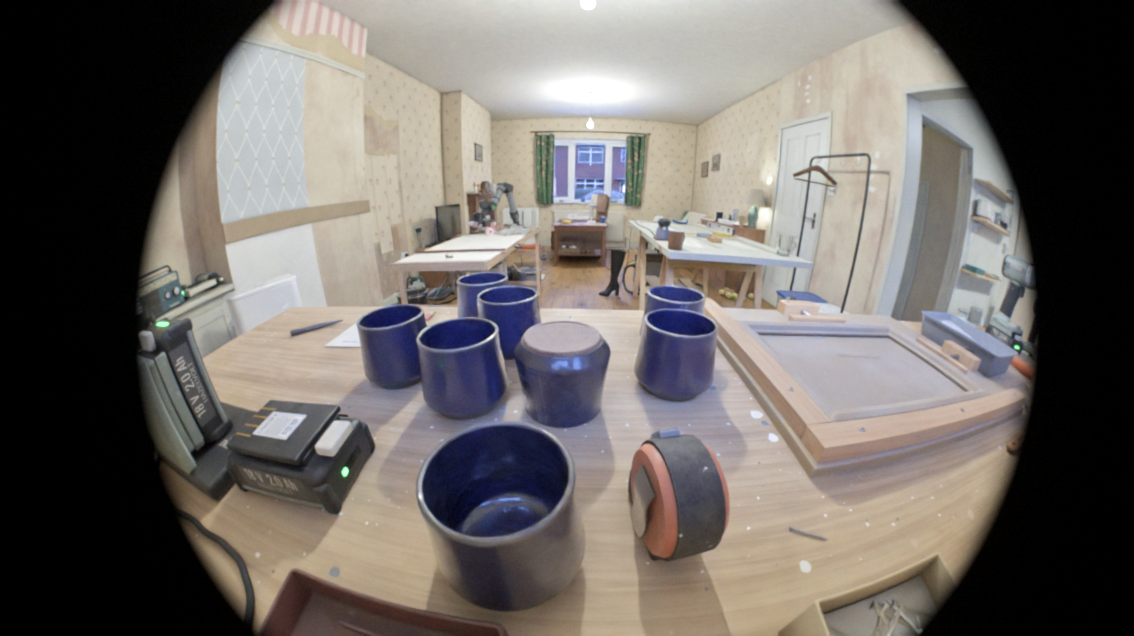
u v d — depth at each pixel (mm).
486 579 118
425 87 3222
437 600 138
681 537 138
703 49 2389
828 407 263
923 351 378
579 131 5577
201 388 170
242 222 1102
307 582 114
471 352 265
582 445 267
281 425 185
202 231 980
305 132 1423
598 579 160
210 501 143
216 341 1006
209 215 952
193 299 876
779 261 1514
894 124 1418
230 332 1094
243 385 298
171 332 138
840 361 378
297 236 1538
